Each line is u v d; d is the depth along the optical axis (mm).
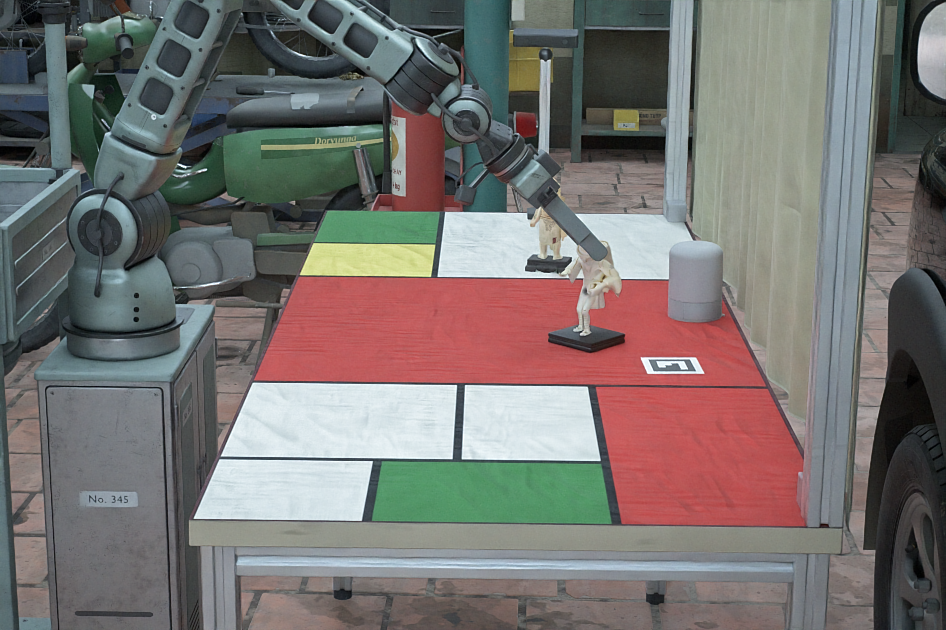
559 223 2569
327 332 2692
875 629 3151
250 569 1975
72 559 2681
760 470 2121
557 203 2556
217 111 6706
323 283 2986
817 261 1899
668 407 2353
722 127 3096
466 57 4362
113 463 2641
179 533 2684
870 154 1928
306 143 5100
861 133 1834
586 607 3708
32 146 8632
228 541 1956
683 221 3487
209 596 1984
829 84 1847
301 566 1974
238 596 2010
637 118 8812
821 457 1925
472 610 3689
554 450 2184
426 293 2927
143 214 2635
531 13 9006
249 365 5382
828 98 1851
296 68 6930
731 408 2351
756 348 5605
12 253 2553
